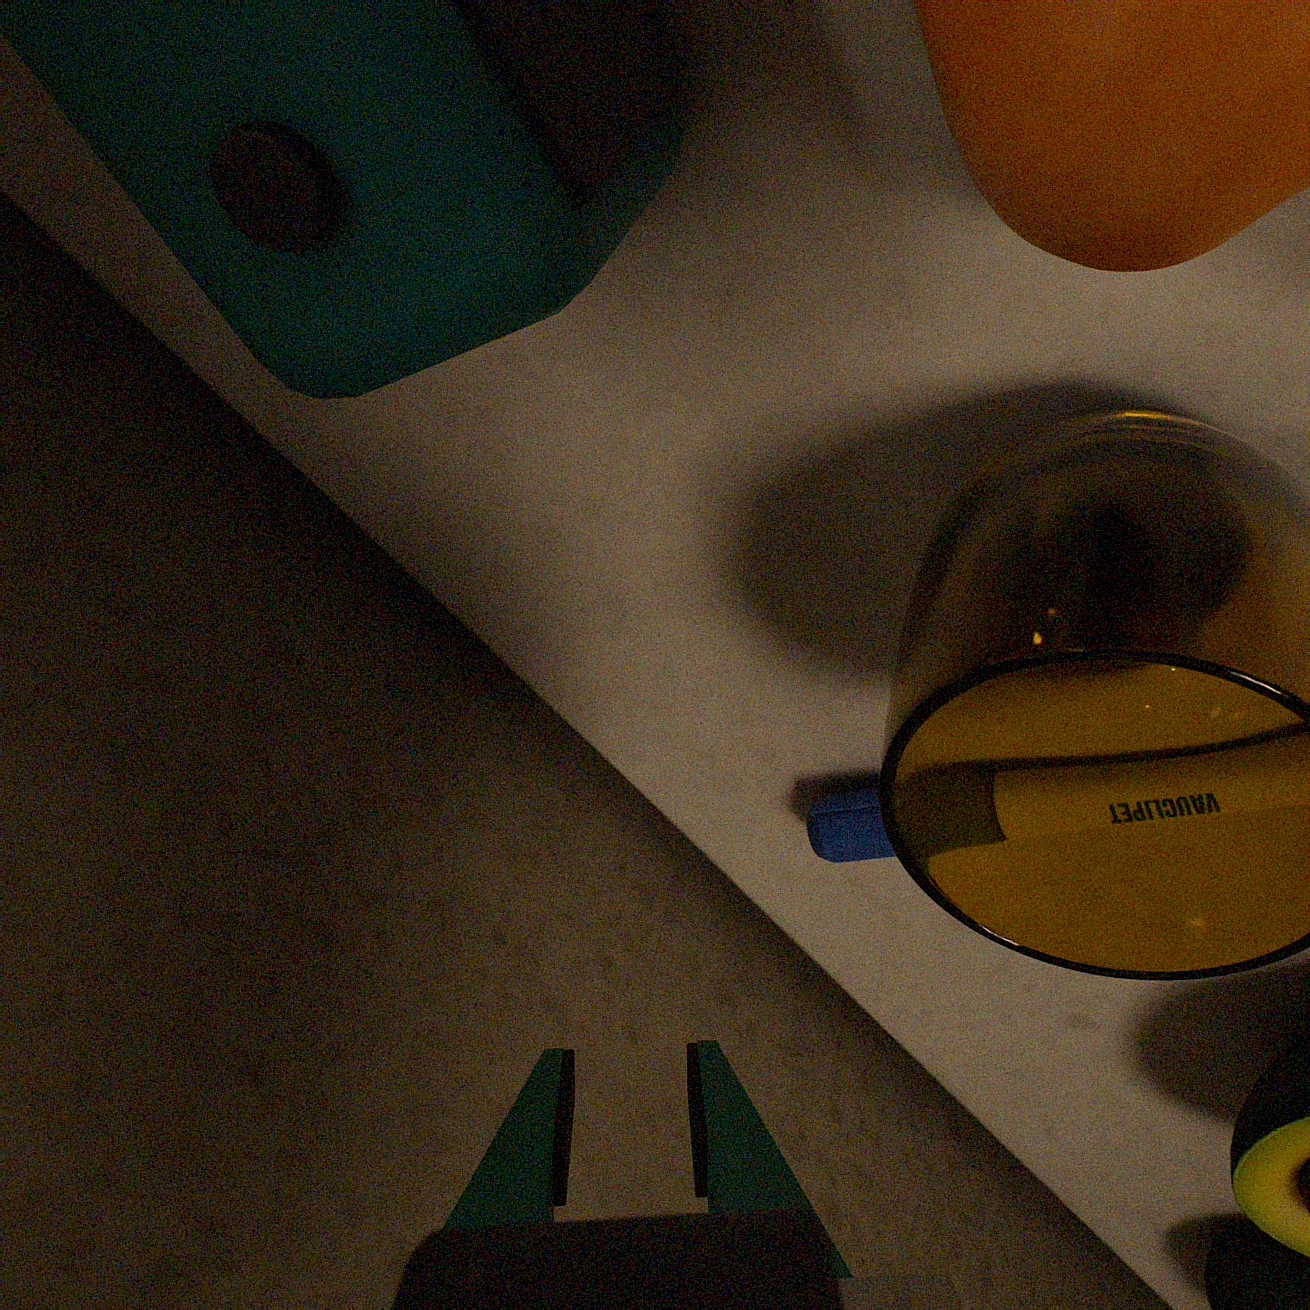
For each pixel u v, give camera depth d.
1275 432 0.250
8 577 0.264
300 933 0.280
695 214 0.251
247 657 0.298
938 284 0.247
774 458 0.281
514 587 0.325
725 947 0.379
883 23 0.221
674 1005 0.354
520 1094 0.221
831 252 0.248
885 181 0.238
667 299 0.263
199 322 0.297
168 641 0.285
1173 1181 0.415
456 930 0.310
